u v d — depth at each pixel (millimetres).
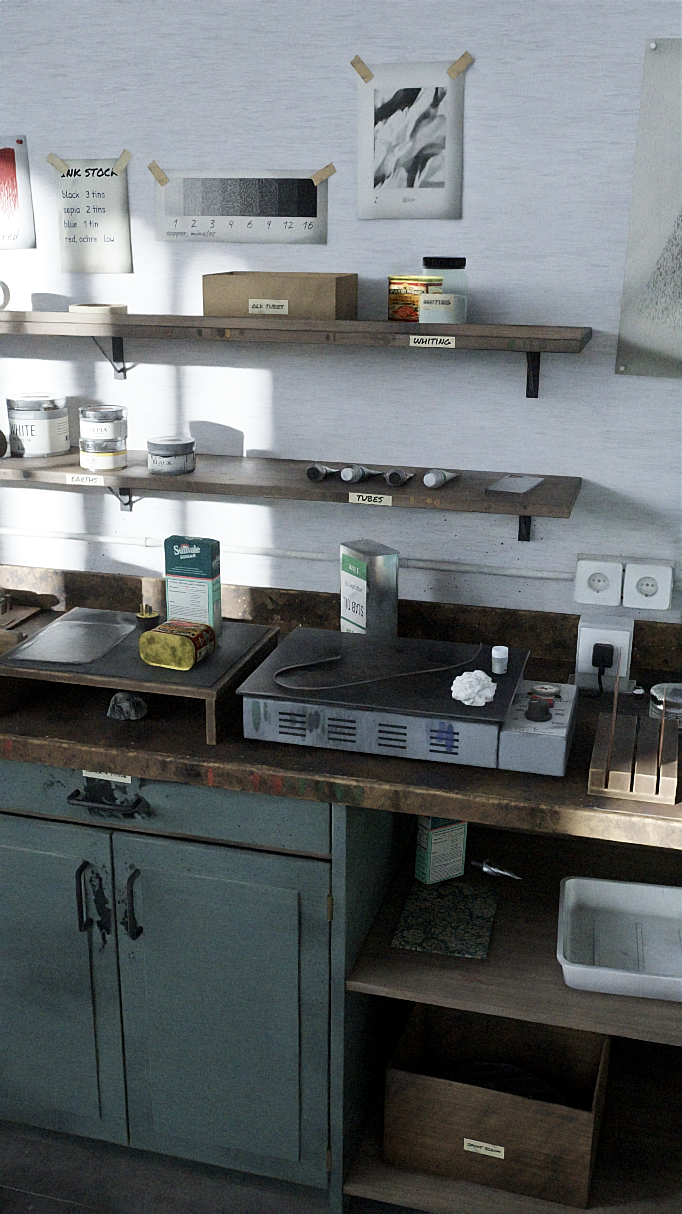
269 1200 2183
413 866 2309
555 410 2197
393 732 1835
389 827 2199
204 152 2225
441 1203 2048
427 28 2061
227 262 2276
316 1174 2090
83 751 1909
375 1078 2288
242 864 1937
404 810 1789
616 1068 2379
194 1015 2050
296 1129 2066
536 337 1923
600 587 2248
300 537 2404
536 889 2233
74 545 2545
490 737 1796
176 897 1986
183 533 2469
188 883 1971
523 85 2048
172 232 2283
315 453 2343
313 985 1971
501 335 1936
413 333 1973
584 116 2037
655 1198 2060
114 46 2210
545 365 2178
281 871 1921
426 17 2056
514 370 2195
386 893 2216
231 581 2473
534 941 2072
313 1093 2038
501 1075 2209
